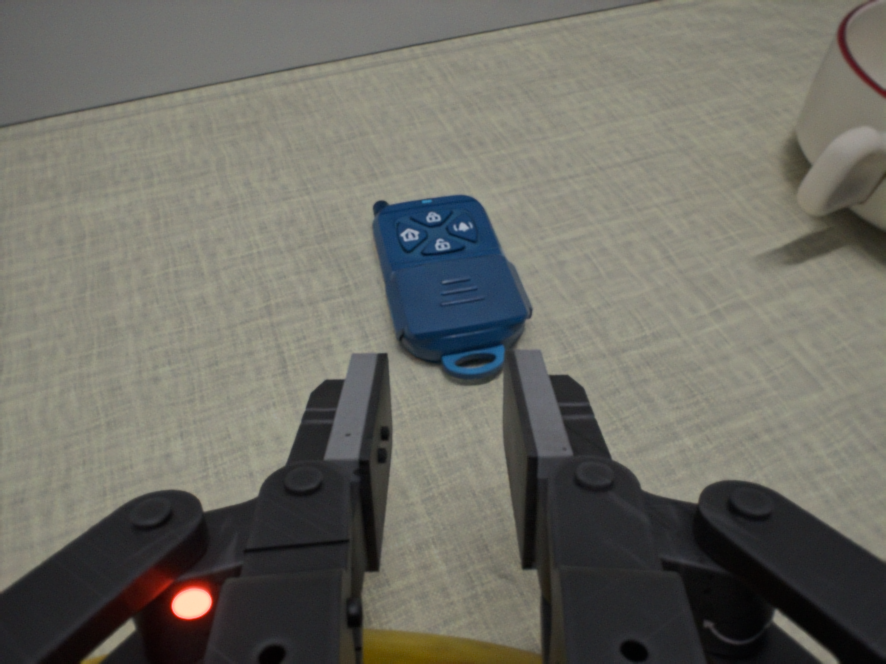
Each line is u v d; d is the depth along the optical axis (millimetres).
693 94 273
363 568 97
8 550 150
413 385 180
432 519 156
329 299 200
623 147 249
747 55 294
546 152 247
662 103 269
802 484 161
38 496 159
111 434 170
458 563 149
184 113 263
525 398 108
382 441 113
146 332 191
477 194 231
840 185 195
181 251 213
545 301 199
